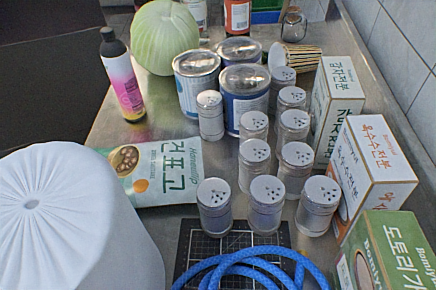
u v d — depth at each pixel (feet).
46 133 3.598
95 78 3.326
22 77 3.070
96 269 0.916
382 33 2.214
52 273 0.884
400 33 1.985
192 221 1.712
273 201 1.394
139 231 1.238
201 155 1.950
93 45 3.079
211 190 1.452
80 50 3.071
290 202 1.759
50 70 3.110
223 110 2.068
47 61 3.041
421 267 0.946
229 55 2.166
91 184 1.008
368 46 2.439
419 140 1.782
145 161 1.845
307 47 2.445
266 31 3.104
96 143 2.195
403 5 1.968
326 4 3.543
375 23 2.323
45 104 3.344
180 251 1.600
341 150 1.465
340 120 1.591
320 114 1.694
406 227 1.030
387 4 2.157
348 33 2.503
